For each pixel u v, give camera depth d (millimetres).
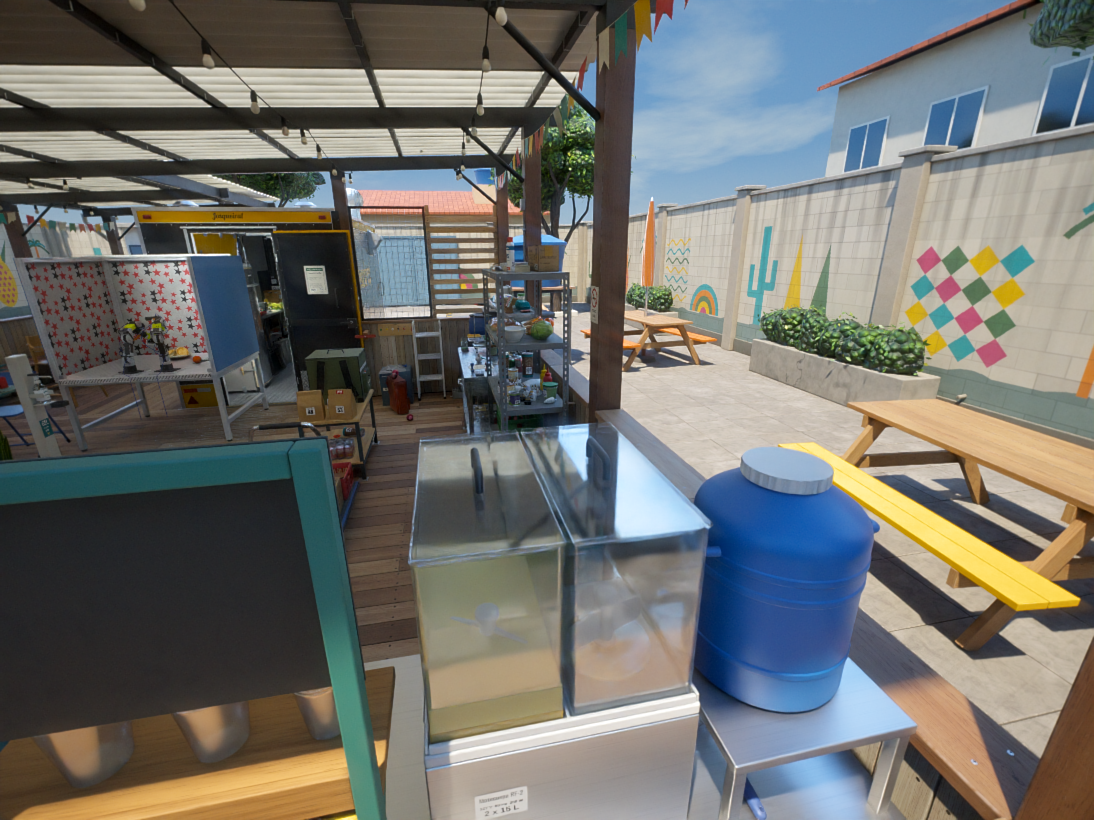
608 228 2299
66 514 389
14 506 379
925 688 928
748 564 745
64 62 2834
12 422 5574
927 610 2527
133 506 397
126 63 2891
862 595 2641
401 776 918
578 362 8287
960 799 797
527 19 2644
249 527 422
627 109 2157
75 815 515
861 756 995
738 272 8660
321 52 2912
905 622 2447
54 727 443
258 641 457
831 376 5976
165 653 442
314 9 2437
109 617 421
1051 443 2706
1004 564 2157
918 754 865
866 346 5497
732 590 775
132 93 3427
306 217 5643
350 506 3334
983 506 3534
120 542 404
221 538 420
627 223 2310
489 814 689
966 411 3250
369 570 2893
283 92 3502
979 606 2549
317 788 498
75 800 529
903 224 5523
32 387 3446
